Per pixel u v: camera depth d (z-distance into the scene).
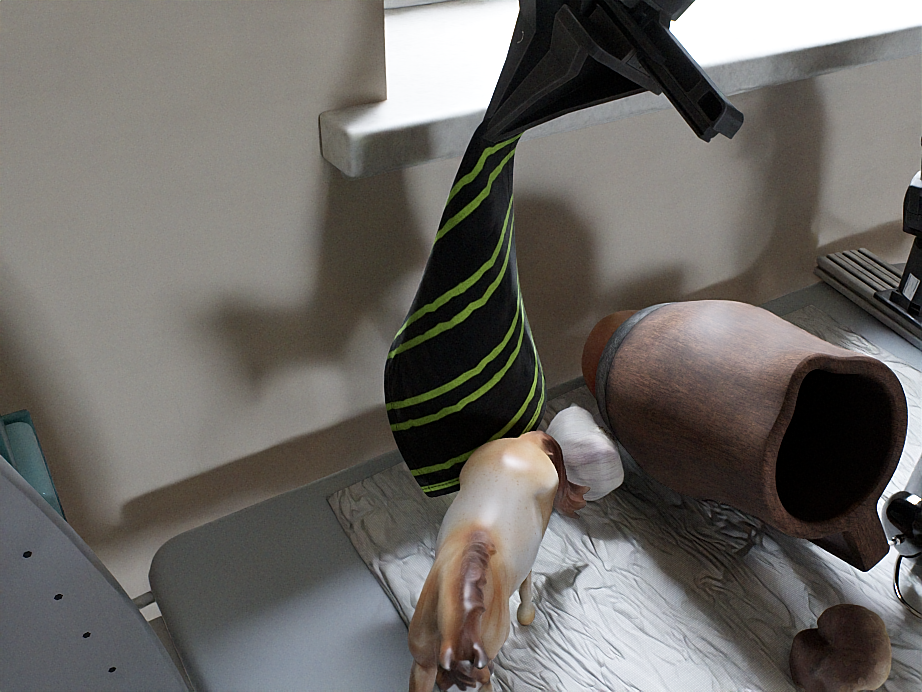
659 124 0.707
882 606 0.521
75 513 0.582
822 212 0.903
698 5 0.799
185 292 0.548
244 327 0.584
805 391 0.556
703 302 0.553
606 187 0.709
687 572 0.544
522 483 0.429
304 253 0.582
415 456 0.505
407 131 0.527
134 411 0.569
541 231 0.693
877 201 0.954
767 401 0.451
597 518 0.582
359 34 0.527
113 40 0.453
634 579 0.539
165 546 0.560
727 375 0.482
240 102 0.507
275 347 0.606
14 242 0.475
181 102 0.488
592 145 0.678
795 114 0.798
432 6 0.780
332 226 0.584
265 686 0.474
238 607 0.518
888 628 0.507
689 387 0.500
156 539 0.631
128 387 0.558
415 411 0.488
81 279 0.506
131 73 0.466
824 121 0.828
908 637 0.502
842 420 0.523
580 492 0.543
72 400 0.541
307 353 0.624
